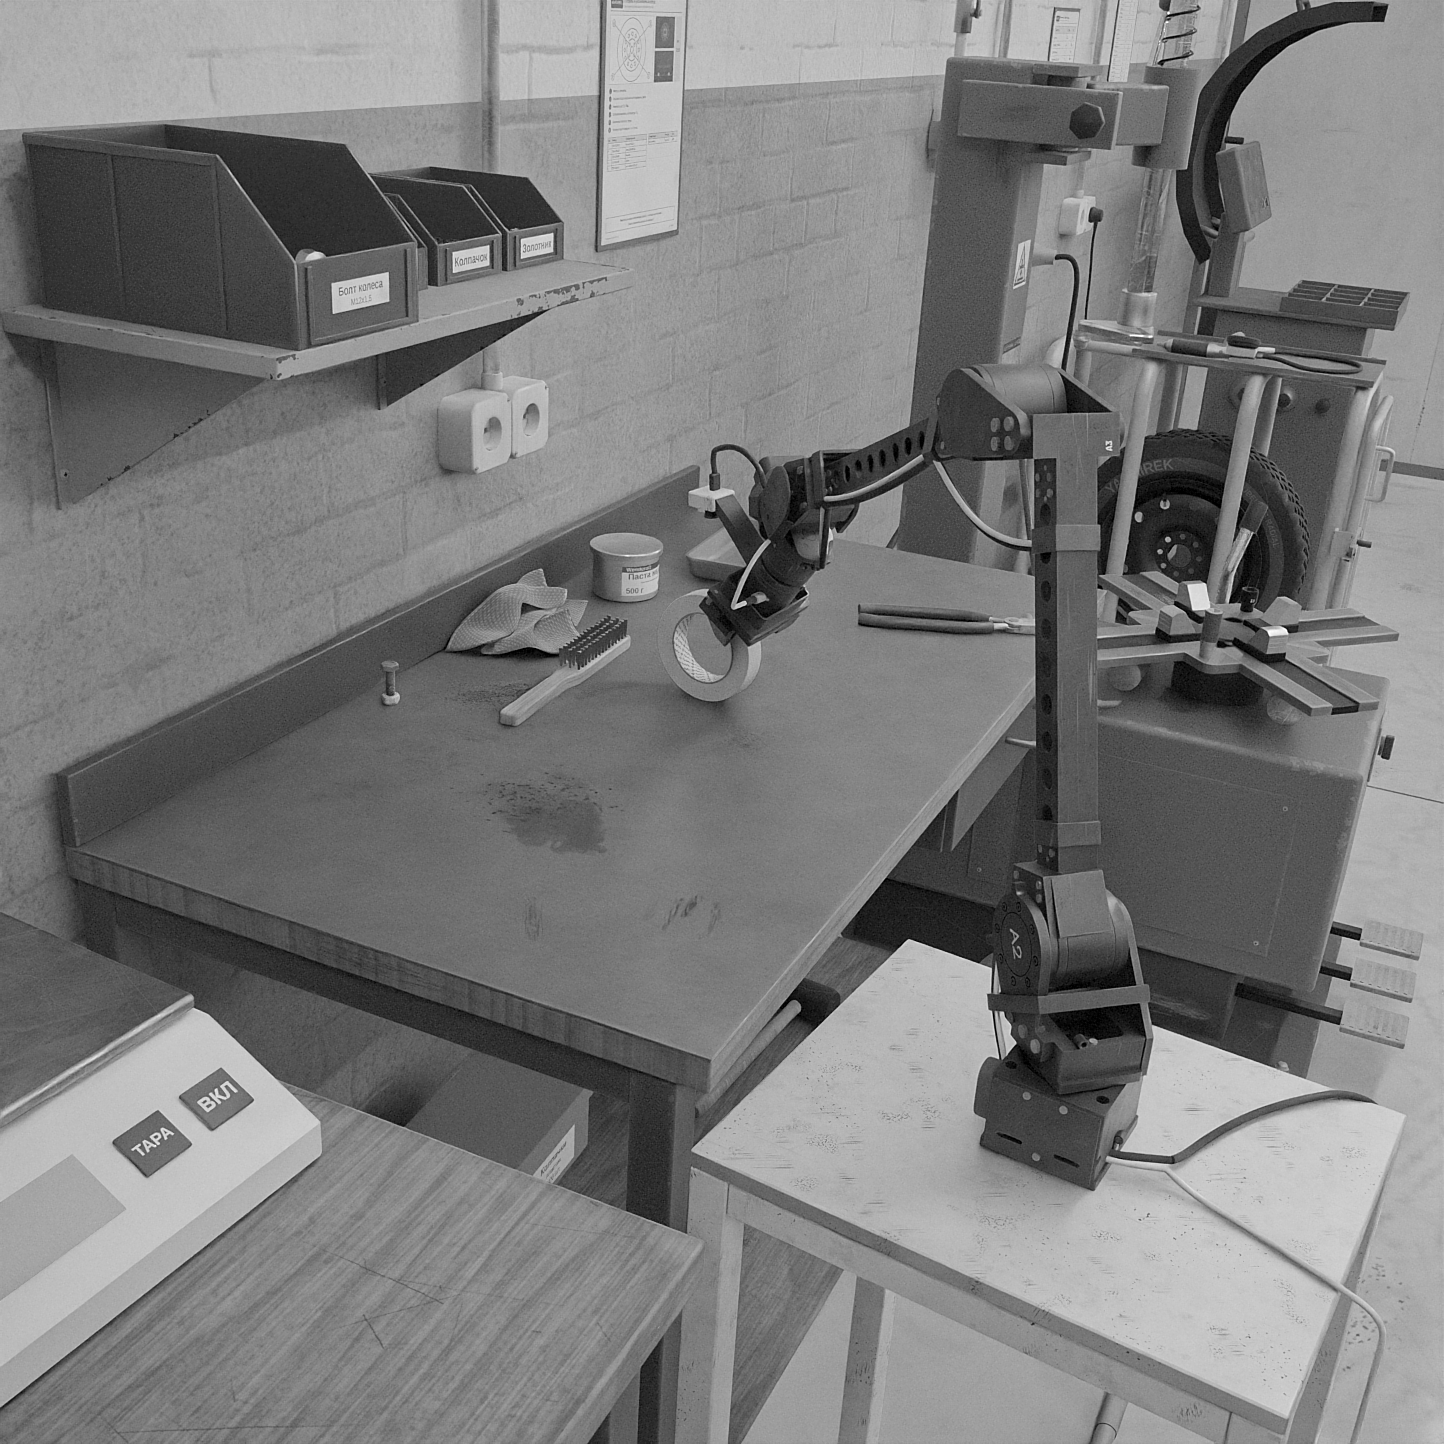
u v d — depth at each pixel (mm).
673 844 1509
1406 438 5735
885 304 3093
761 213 2504
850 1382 1663
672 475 2381
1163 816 2610
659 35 2096
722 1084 2205
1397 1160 2518
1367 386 3780
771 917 1400
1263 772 2516
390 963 1322
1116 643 2633
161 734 1507
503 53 1806
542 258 1613
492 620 1936
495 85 1760
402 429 1791
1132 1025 1195
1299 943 2588
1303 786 2496
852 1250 1148
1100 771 2629
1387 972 2802
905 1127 1235
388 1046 2054
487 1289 932
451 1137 1950
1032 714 2094
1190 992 2722
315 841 1477
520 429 1925
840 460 1507
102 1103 954
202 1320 899
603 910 1395
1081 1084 1173
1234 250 4597
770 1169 1183
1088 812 1183
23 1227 879
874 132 2850
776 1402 2020
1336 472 3825
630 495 2277
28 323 1268
